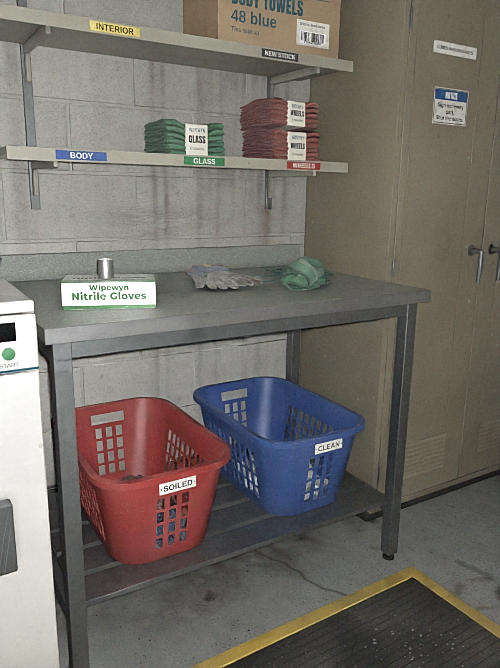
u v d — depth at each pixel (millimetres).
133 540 1522
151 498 1493
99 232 1886
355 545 2036
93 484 1455
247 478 1870
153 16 1833
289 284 1713
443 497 2369
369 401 2077
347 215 2070
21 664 1187
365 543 2049
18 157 1442
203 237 2083
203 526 1633
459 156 1998
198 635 1613
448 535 2106
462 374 2249
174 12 1864
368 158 1951
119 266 1917
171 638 1600
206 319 1370
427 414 2191
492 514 2249
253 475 1827
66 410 1272
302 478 1762
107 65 1793
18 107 1691
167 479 1476
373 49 1879
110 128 1836
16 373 1065
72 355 1259
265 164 1802
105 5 1755
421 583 1836
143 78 1856
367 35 1895
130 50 1707
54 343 1199
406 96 1825
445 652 1564
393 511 1909
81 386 1964
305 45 1803
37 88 1706
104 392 2007
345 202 2071
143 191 1932
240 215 2137
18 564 1140
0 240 1742
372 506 1882
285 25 1759
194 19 1783
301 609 1720
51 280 1802
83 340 1229
